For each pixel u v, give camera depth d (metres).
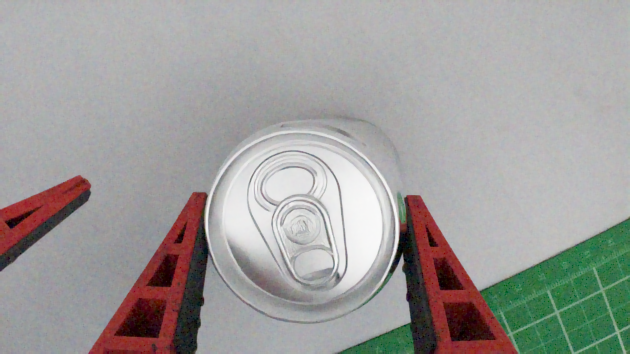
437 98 0.260
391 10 0.258
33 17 0.283
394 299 0.273
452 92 0.259
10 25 0.285
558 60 0.250
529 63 0.252
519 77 0.254
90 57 0.280
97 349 0.108
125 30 0.276
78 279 0.296
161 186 0.283
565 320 0.261
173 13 0.272
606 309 0.257
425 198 0.266
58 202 0.121
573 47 0.249
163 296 0.121
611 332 0.258
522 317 0.264
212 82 0.273
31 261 0.299
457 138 0.261
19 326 0.305
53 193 0.121
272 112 0.271
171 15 0.272
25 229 0.115
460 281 0.128
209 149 0.277
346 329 0.278
